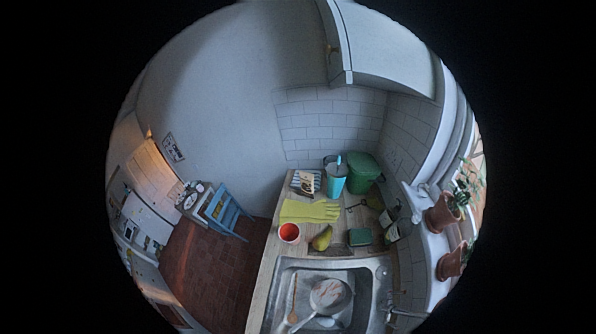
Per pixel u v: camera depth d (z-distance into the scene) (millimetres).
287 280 354
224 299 614
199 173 1047
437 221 118
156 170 1034
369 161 447
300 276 413
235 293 710
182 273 716
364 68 119
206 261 987
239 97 442
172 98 338
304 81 367
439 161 157
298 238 343
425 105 117
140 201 588
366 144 537
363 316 137
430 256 92
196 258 992
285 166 782
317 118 496
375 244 330
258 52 249
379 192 513
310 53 251
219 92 405
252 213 1496
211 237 1299
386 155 432
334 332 129
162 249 914
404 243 247
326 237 362
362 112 414
